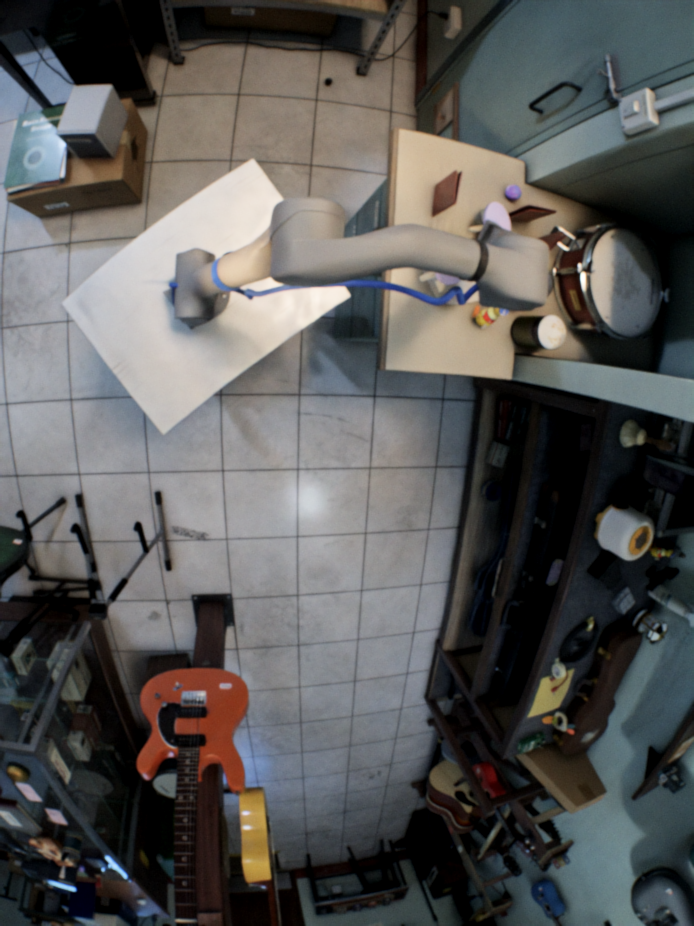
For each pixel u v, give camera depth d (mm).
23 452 1410
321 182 1372
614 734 1499
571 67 547
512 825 1940
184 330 717
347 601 1978
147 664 1842
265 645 1955
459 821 2239
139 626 1769
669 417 1017
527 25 611
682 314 900
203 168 1254
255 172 649
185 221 651
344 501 1809
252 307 734
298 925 2320
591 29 450
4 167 1017
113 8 527
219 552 1749
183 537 1690
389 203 750
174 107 1134
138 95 1013
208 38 1041
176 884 555
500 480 1847
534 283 376
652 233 897
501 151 859
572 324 903
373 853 3030
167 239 654
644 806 1224
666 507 1028
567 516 1402
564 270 819
